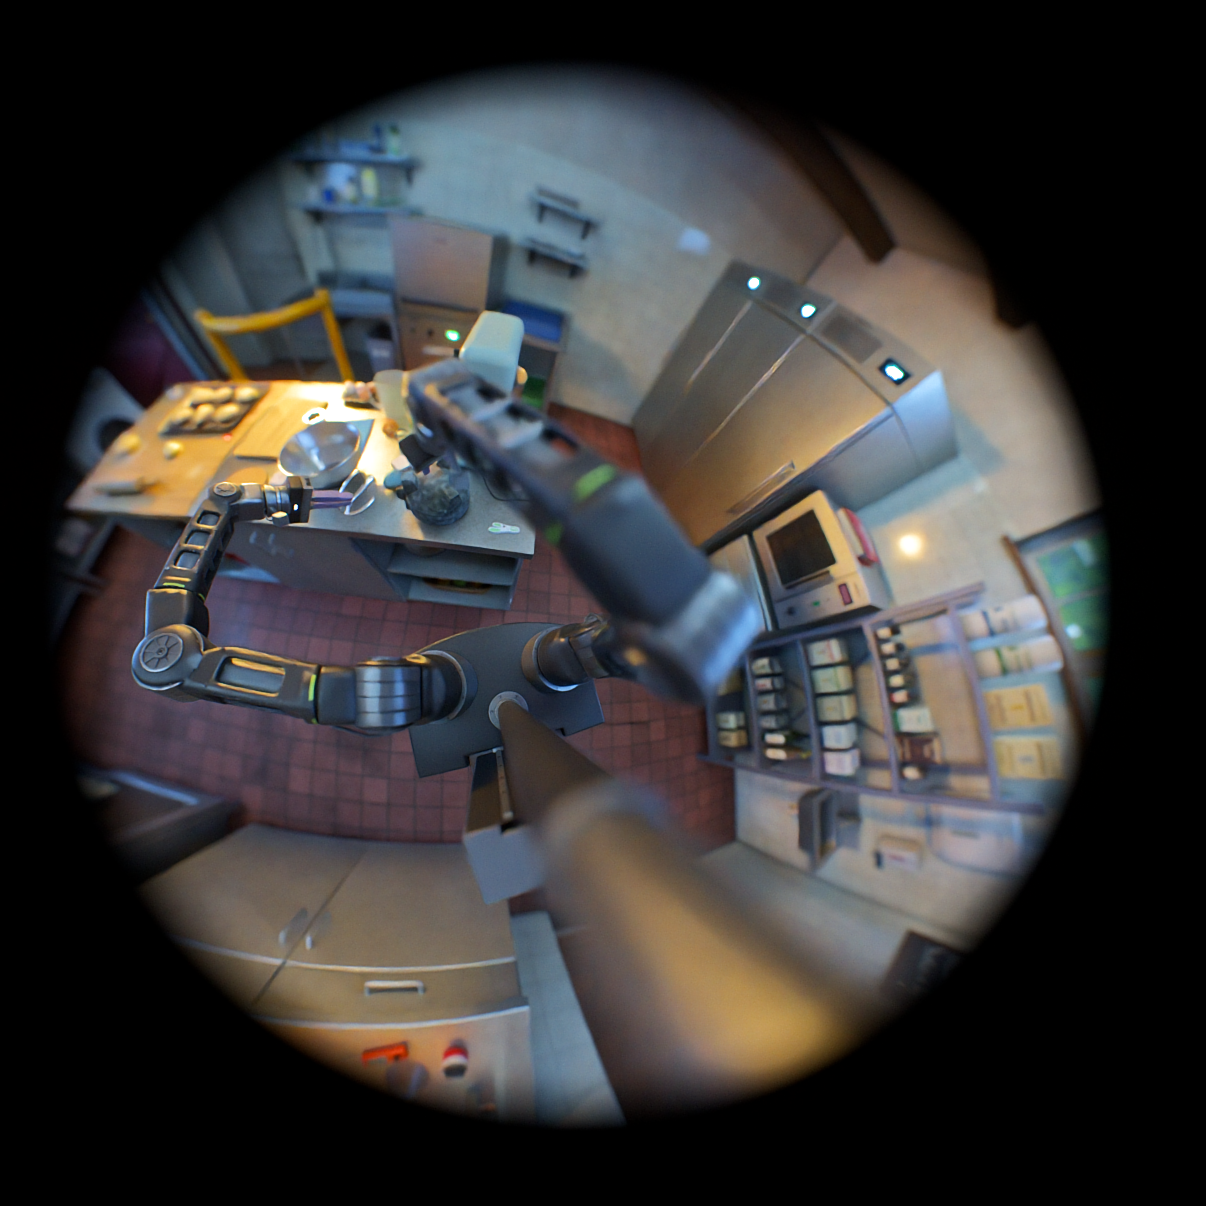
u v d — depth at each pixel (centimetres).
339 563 82.7
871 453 74.3
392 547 101.2
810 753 103.2
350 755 100.0
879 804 76.0
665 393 207.2
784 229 84.6
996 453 43.6
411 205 78.4
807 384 84.1
